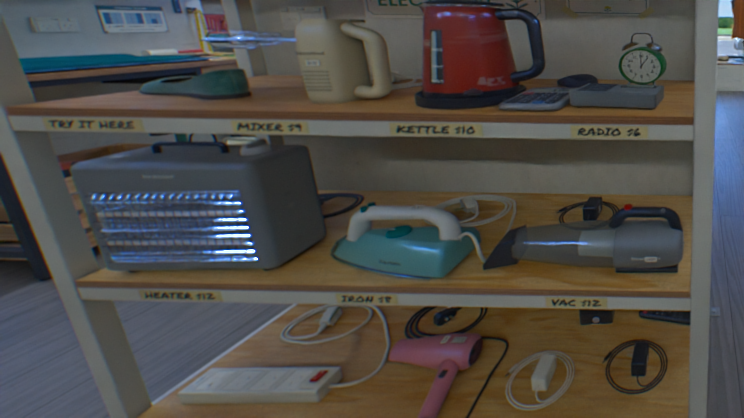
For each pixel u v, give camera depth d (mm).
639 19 982
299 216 760
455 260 728
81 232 701
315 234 794
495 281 704
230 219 687
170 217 682
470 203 950
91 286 695
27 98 642
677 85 908
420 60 1013
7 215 1302
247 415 779
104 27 1739
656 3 973
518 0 970
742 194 2030
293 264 746
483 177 1086
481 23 654
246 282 694
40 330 1104
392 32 997
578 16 983
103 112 620
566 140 1058
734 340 1095
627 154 1065
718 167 2405
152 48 1894
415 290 689
